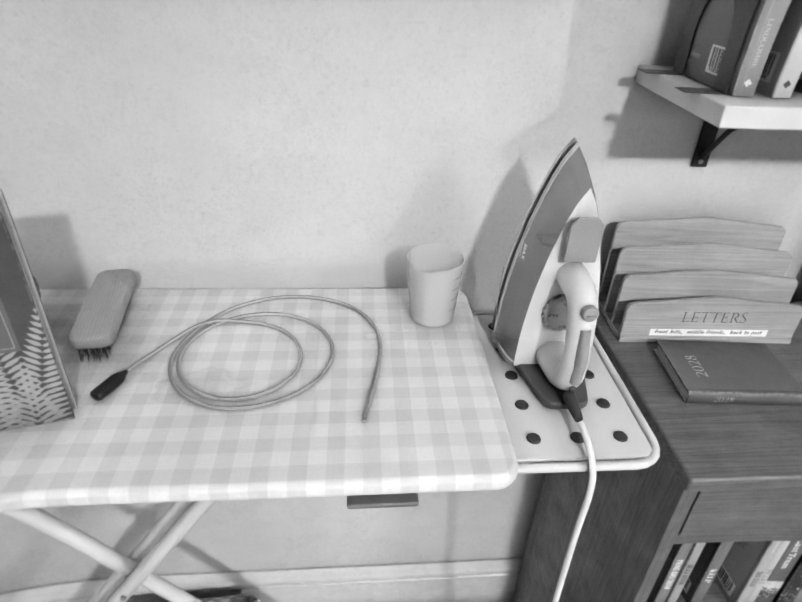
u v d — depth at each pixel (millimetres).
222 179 743
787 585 845
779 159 796
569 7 669
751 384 694
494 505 1144
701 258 794
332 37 665
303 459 534
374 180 761
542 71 706
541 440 600
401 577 1220
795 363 765
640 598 723
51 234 762
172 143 713
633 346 778
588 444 575
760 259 800
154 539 814
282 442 550
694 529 653
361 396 609
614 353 765
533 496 1140
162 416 571
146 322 702
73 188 732
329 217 784
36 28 635
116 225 764
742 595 851
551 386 654
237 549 1148
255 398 599
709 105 567
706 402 684
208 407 582
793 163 801
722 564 889
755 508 642
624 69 713
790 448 632
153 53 657
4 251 461
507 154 758
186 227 774
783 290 793
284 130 717
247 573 1184
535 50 692
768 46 553
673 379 719
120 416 568
